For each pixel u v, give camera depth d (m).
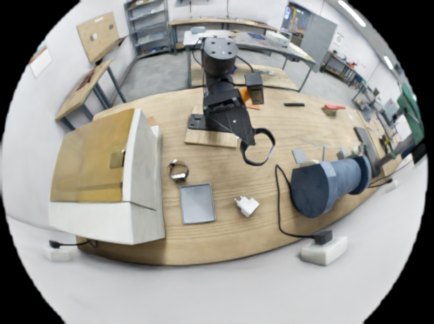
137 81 2.060
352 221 0.293
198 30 1.171
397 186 0.195
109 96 1.721
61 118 0.709
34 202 0.350
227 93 0.235
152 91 1.912
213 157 0.505
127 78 2.141
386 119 2.271
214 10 1.726
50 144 0.621
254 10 1.666
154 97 0.621
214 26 2.216
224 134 0.528
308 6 0.957
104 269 0.229
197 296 0.168
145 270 0.300
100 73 0.858
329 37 1.373
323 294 0.078
